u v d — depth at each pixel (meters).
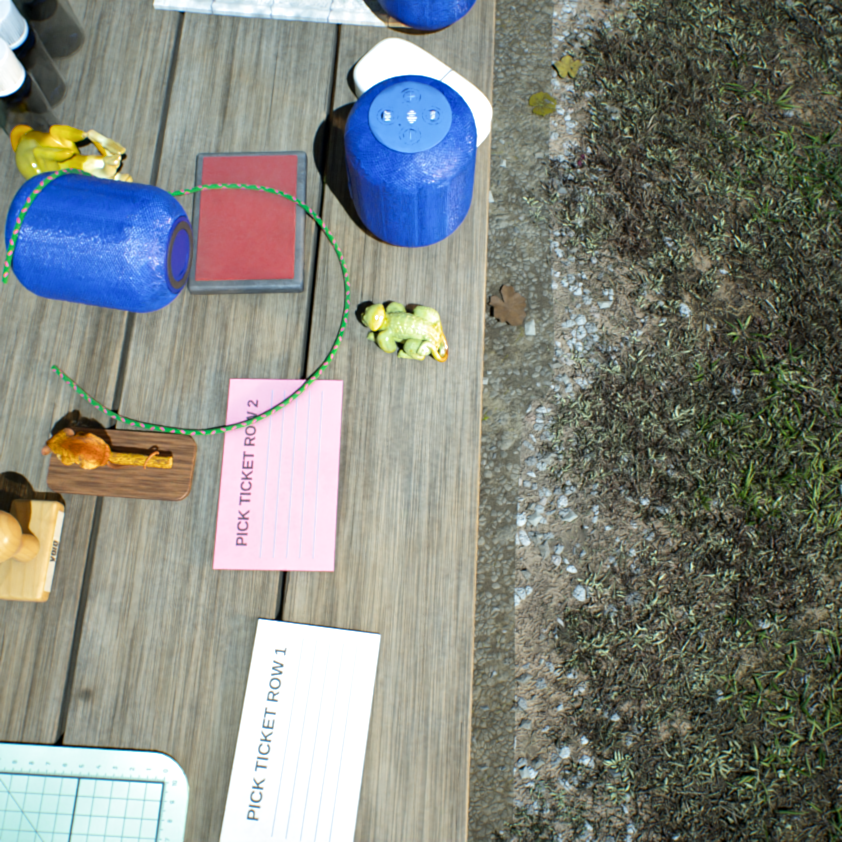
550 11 1.727
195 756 0.511
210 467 0.564
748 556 1.386
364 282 0.603
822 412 1.457
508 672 1.346
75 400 0.579
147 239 0.530
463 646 0.528
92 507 0.557
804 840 1.269
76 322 0.596
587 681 1.339
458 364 0.584
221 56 0.662
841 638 1.353
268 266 0.593
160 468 0.560
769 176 1.604
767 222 1.576
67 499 0.559
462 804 0.502
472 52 0.661
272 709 0.516
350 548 0.547
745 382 1.481
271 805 0.500
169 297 0.565
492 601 1.378
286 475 0.560
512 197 1.599
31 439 0.571
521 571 1.391
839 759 1.300
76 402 0.579
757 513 1.403
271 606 0.537
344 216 0.619
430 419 0.573
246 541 0.547
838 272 1.534
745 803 1.281
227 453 0.564
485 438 1.460
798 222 1.548
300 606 0.537
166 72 0.658
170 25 0.671
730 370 1.492
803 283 1.525
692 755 1.303
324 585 0.540
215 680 0.524
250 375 0.583
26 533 0.535
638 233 1.561
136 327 0.595
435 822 0.499
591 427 1.463
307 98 0.650
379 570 0.543
